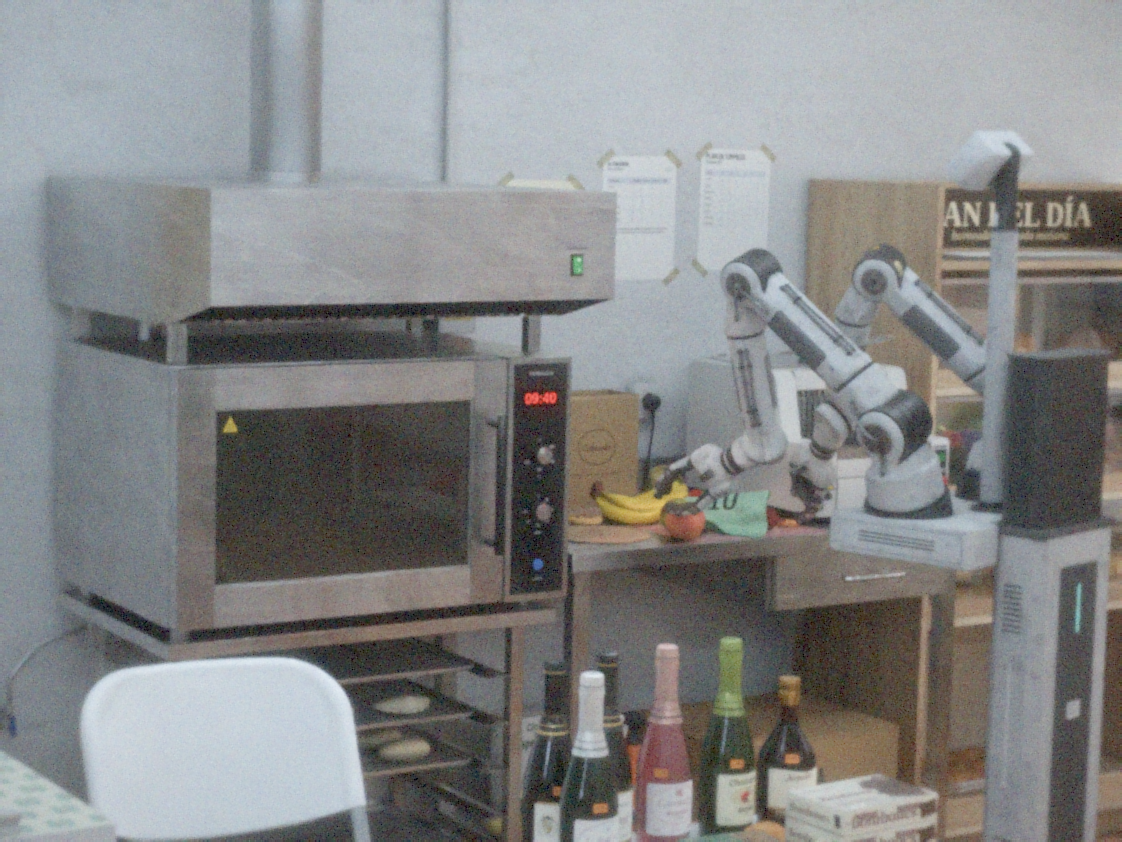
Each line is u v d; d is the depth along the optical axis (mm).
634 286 5842
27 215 5033
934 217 5672
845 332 5052
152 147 5160
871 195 5867
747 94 5953
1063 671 4688
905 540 4658
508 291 4660
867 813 3578
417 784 5288
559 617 5834
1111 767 6522
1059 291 5897
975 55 6319
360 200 4473
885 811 3600
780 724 3849
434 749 5188
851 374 4661
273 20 4946
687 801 3735
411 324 5403
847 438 5792
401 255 4530
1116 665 6599
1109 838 6197
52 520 5135
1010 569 4639
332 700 3998
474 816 5551
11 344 5046
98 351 4824
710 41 5879
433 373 4765
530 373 4880
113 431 4771
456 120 5537
